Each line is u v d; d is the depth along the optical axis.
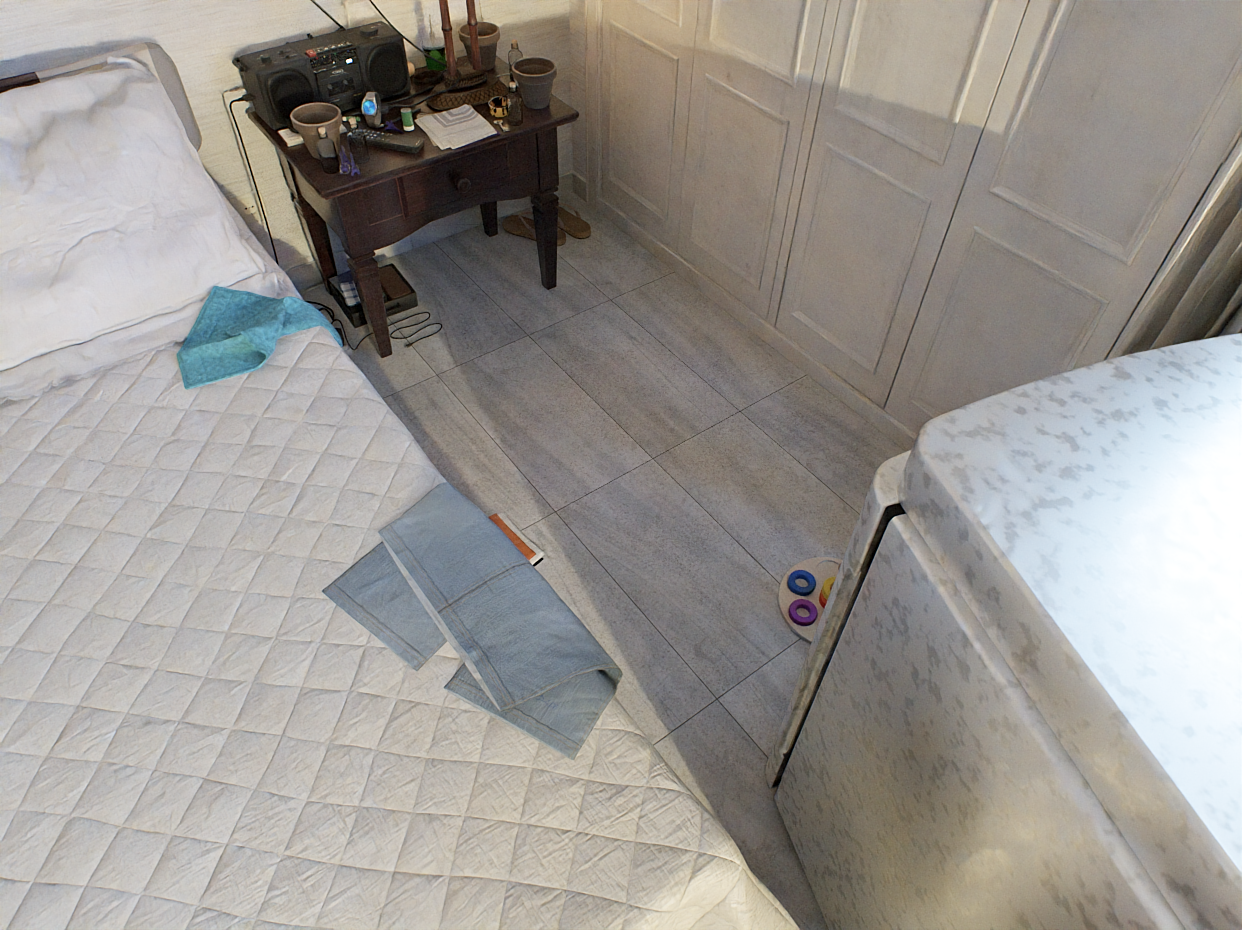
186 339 1.596
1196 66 1.301
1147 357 0.967
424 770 1.064
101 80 1.705
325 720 1.105
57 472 1.378
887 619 0.977
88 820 1.014
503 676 1.147
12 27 1.794
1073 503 0.817
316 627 1.197
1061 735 0.741
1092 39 1.404
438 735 1.095
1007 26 1.509
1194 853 0.622
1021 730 0.772
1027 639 0.759
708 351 2.439
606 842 1.011
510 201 2.866
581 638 1.200
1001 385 1.863
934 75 1.667
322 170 1.969
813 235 2.132
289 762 1.067
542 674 1.148
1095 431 0.884
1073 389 0.927
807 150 2.024
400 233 2.154
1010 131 1.584
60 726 1.091
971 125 1.650
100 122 1.617
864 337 2.145
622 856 1.001
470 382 2.326
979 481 0.833
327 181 1.936
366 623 1.201
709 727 1.672
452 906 0.960
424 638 1.187
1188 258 1.302
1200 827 0.615
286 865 0.985
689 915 1.012
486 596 1.223
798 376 2.377
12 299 1.498
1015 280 1.720
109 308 1.568
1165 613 0.735
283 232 2.451
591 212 2.919
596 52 2.523
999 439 0.873
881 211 1.924
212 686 1.133
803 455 2.173
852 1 1.745
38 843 0.995
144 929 0.937
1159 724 0.666
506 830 1.018
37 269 1.527
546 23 2.549
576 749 1.084
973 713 0.843
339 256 2.598
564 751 1.082
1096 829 0.703
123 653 1.163
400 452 1.416
